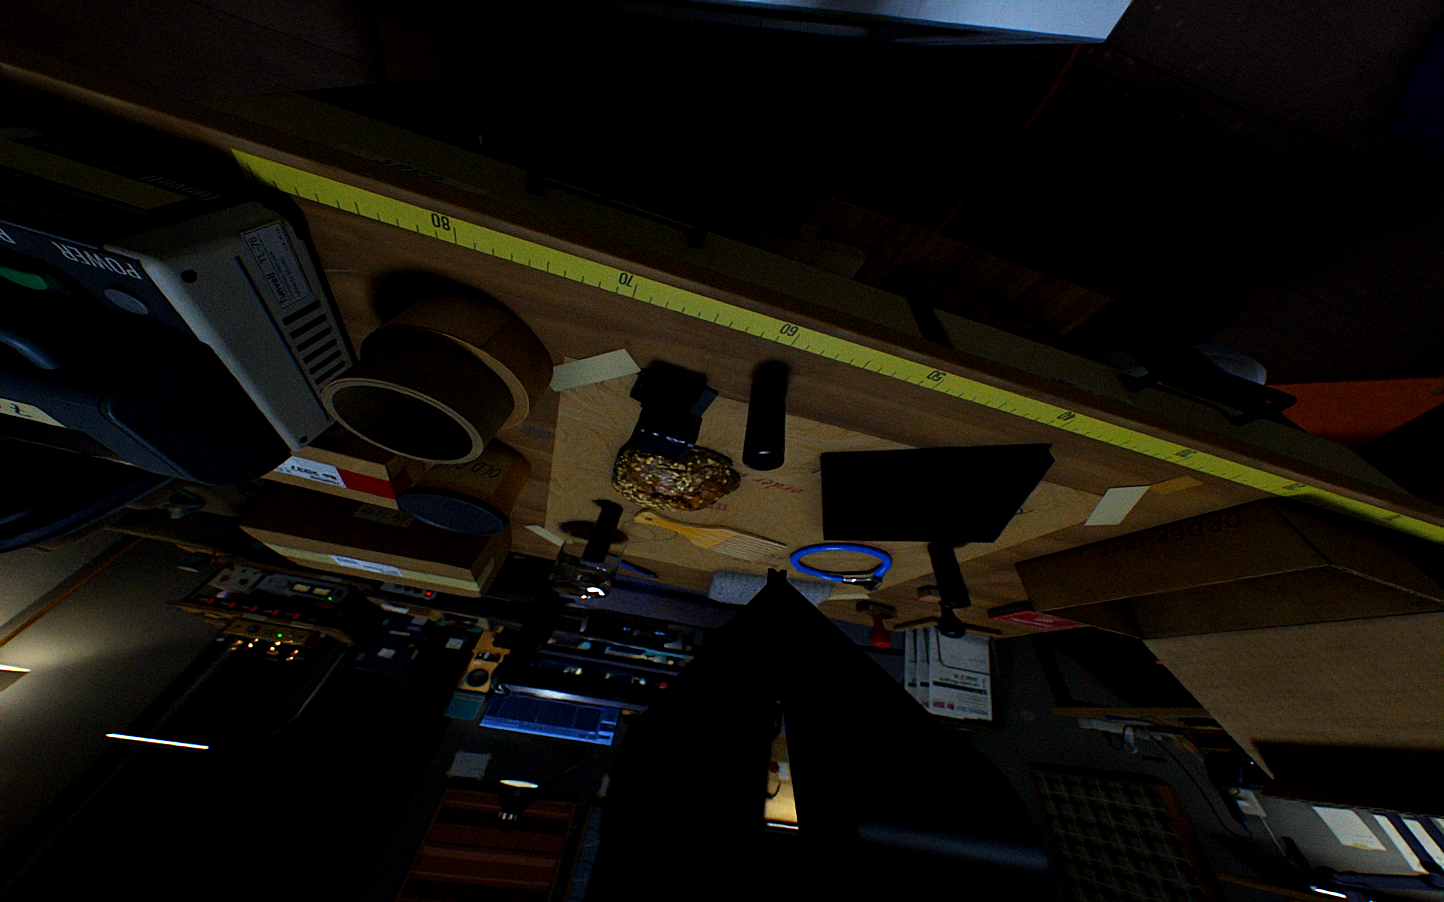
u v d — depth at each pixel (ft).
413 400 0.972
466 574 1.619
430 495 1.160
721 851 0.166
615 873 0.166
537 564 9.011
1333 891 4.426
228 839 5.345
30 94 0.654
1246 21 1.952
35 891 4.746
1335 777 1.202
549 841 6.140
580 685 3.350
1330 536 1.046
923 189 2.685
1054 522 1.299
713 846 0.166
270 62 2.576
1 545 1.662
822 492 1.231
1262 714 1.303
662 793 0.175
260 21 2.419
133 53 2.630
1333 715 1.195
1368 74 2.038
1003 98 2.280
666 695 0.241
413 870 5.614
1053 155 2.456
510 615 6.728
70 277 0.613
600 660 3.403
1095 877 5.914
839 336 0.832
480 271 0.815
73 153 0.666
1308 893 4.141
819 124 2.478
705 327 0.856
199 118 0.667
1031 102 2.279
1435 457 3.877
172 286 0.614
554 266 0.784
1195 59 2.071
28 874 4.775
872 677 0.253
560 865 6.143
